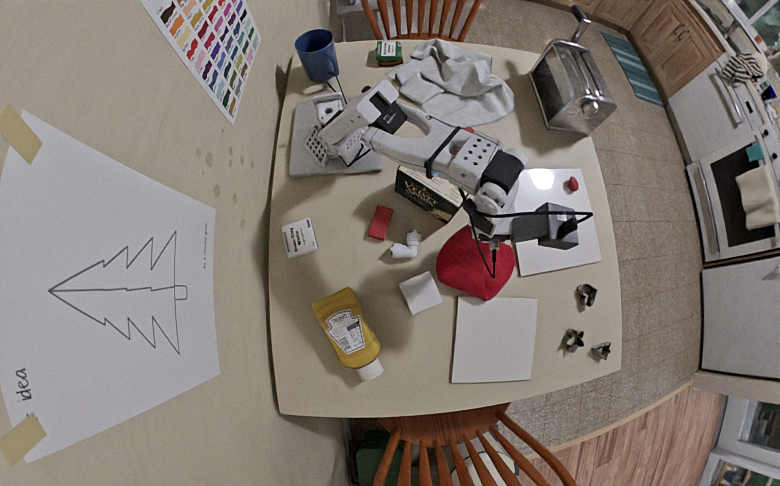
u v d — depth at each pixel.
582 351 0.454
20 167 0.053
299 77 0.535
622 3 1.306
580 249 0.483
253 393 0.368
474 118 0.527
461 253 0.434
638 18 1.388
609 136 1.413
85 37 0.075
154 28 0.149
